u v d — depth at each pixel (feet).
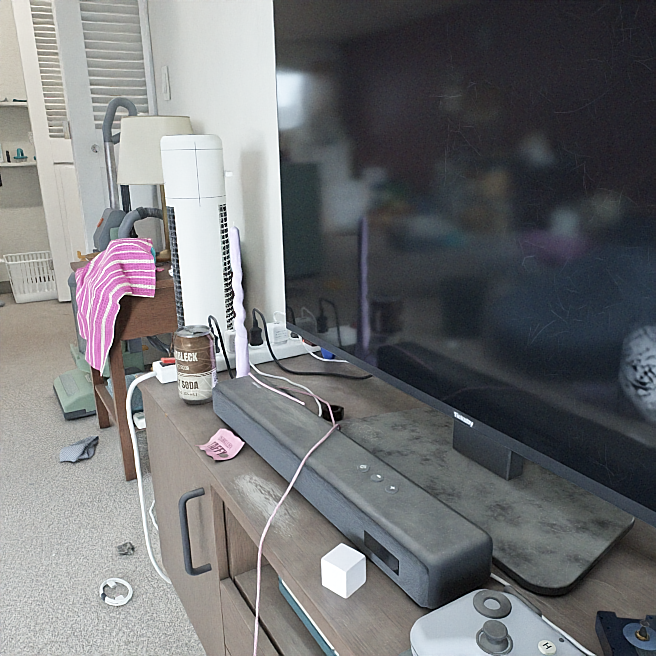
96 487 5.612
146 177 5.750
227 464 2.603
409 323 2.564
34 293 12.569
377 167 2.577
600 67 1.624
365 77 2.545
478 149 2.057
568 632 1.676
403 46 2.303
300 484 2.291
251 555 2.828
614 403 1.759
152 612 4.083
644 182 1.571
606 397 1.779
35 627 3.974
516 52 1.854
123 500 5.395
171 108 7.103
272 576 2.802
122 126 5.836
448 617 1.520
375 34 2.439
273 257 5.309
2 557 4.667
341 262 2.967
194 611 3.393
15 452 6.297
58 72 11.376
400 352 2.657
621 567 1.927
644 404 1.676
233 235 3.054
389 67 2.397
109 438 6.563
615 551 2.003
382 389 3.369
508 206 1.983
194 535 3.083
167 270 5.787
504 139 1.951
